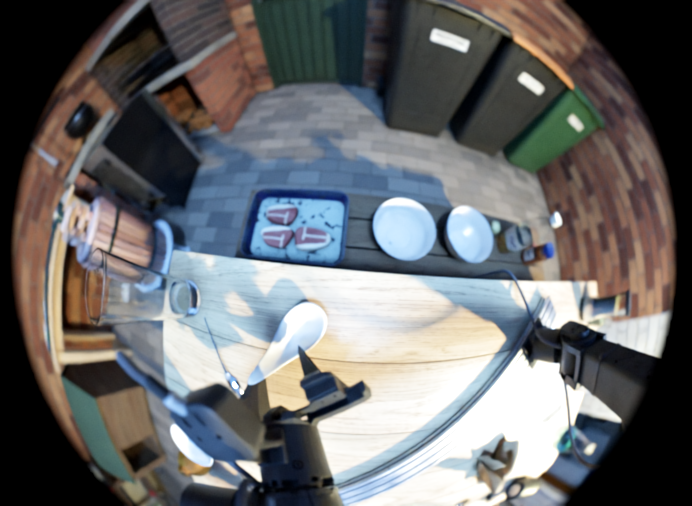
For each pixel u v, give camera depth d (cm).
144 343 82.8
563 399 16.5
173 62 48.3
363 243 54.1
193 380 21.1
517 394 19.8
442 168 115.7
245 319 24.2
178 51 40.5
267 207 56.9
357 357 23.2
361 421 20.6
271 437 9.3
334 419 20.7
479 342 23.1
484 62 49.6
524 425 17.1
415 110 101.8
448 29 39.0
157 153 71.3
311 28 80.8
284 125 125.7
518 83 49.9
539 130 73.2
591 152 45.4
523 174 119.9
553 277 96.0
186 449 11.3
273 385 21.9
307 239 52.4
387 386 22.0
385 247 52.2
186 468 10.1
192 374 21.4
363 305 24.9
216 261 26.2
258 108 134.0
